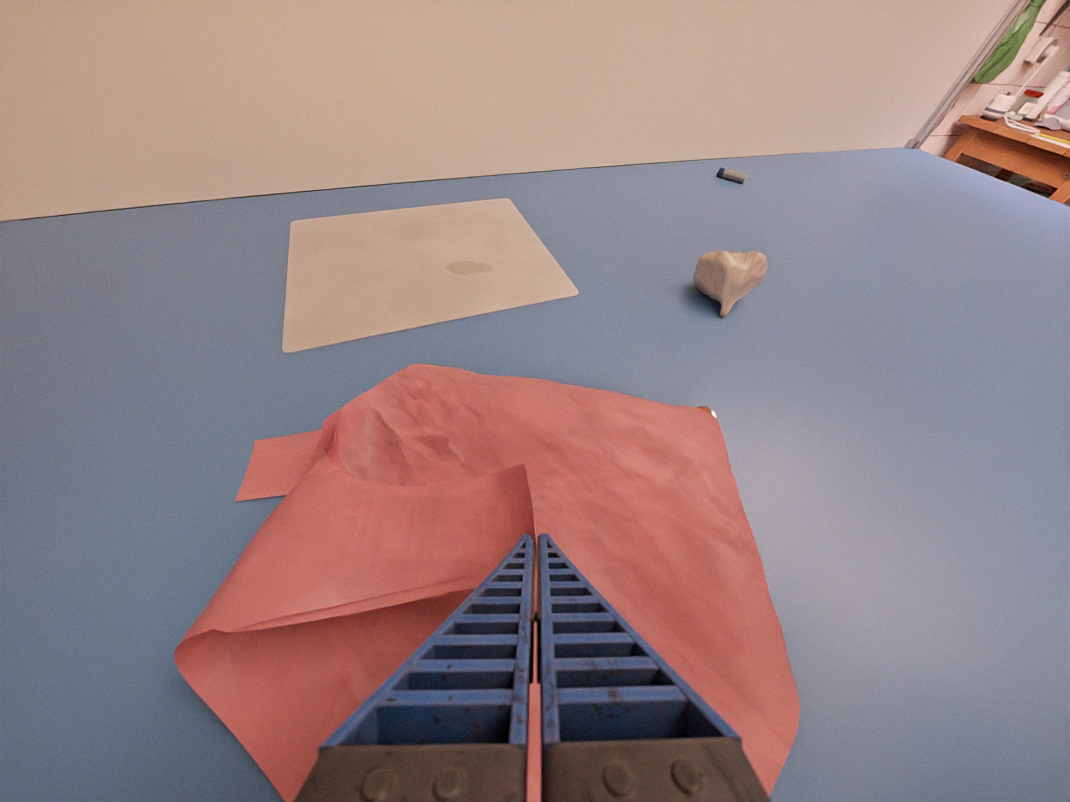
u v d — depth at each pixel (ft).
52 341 0.911
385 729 0.223
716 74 1.848
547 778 0.182
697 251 1.460
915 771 0.517
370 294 1.121
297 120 1.364
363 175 1.584
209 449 0.757
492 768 0.184
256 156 1.394
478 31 1.375
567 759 0.189
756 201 1.847
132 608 0.572
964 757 0.531
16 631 0.539
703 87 1.873
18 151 1.141
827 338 1.161
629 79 1.709
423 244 1.329
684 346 1.082
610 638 0.286
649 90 1.782
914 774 0.515
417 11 1.271
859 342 1.161
